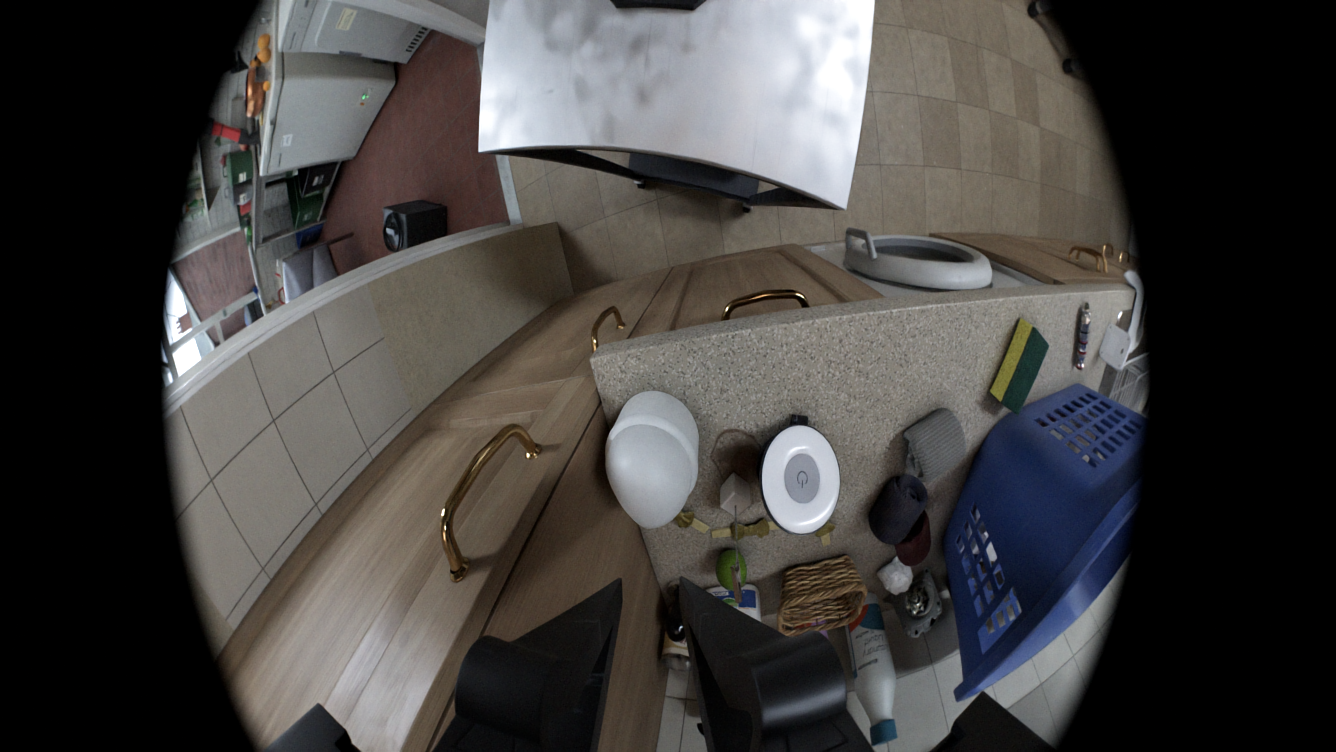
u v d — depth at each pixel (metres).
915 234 0.837
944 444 0.230
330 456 0.303
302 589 0.138
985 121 0.502
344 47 0.458
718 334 0.300
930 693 0.267
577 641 0.060
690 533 0.435
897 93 0.643
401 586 0.160
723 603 0.080
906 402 0.271
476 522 0.210
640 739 0.341
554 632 0.062
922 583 0.368
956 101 0.539
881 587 0.415
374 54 0.638
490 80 0.237
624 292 0.847
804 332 0.276
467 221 1.260
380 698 0.082
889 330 0.248
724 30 0.186
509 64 0.227
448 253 0.627
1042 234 0.515
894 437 0.293
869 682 0.304
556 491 0.258
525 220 1.205
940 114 0.598
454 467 0.296
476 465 0.200
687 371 0.324
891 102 0.669
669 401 0.328
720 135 0.231
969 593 0.223
